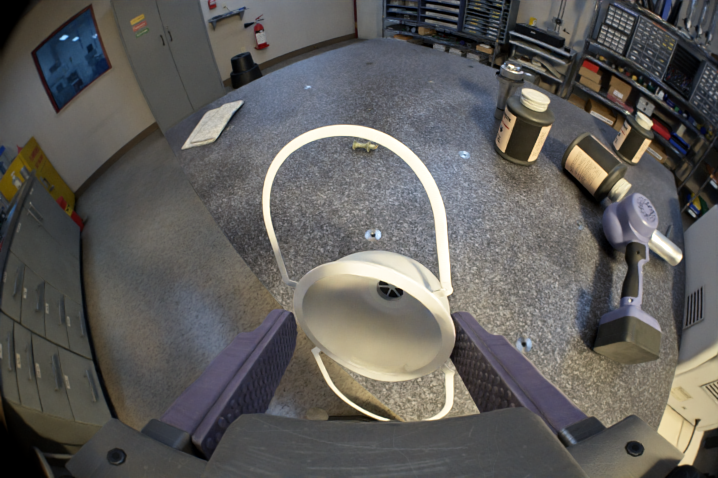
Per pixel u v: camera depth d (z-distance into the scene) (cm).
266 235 34.5
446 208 37.4
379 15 318.2
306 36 316.2
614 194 34.2
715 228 23.9
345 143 46.0
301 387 96.1
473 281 30.9
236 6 208.2
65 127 117.2
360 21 346.2
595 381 22.4
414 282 10.3
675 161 171.8
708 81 73.3
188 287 119.5
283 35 288.6
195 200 156.8
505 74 43.1
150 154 198.1
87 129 146.5
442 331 10.8
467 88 61.7
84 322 85.5
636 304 22.2
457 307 29.1
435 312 10.5
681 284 28.6
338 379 99.1
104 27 95.0
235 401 5.7
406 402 23.1
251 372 7.2
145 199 159.7
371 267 10.6
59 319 59.9
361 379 24.5
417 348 13.8
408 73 66.4
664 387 19.4
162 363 93.2
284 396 93.1
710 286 21.0
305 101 56.6
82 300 101.0
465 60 76.8
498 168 42.8
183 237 138.6
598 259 32.3
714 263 21.7
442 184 40.1
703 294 22.0
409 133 47.9
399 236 34.6
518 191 39.7
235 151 46.0
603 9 134.7
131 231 141.0
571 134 52.1
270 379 8.7
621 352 21.0
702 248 26.9
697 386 17.5
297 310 13.3
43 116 81.8
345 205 37.5
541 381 6.7
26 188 54.9
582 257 32.6
